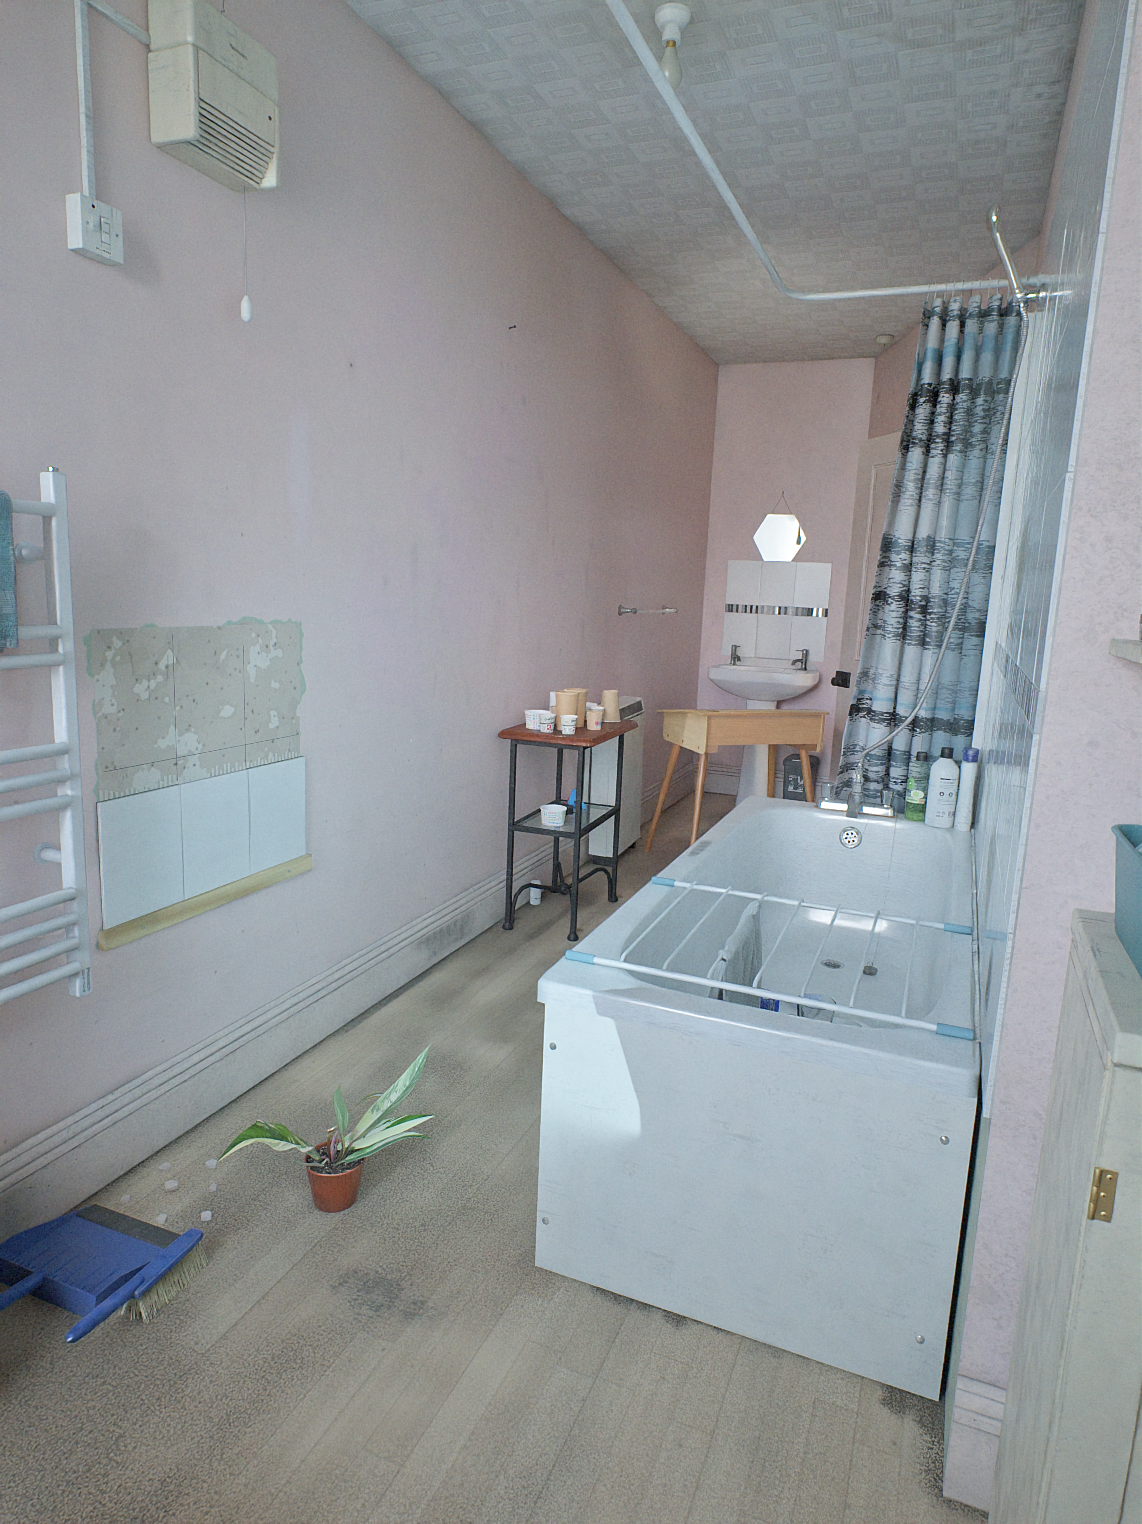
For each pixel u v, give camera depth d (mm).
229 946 2182
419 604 2782
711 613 5764
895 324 4570
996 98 2501
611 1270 1659
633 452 4339
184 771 1995
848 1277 1491
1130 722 1101
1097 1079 875
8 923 1652
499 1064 2447
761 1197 1528
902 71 2393
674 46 2200
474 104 2648
